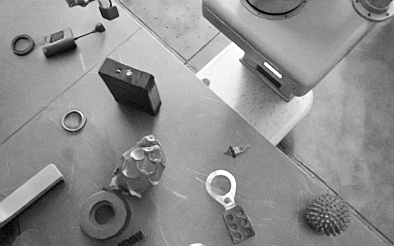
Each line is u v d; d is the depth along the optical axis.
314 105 1.626
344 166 1.538
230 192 0.608
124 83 0.542
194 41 1.730
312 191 0.615
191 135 0.646
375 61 1.698
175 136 0.645
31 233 0.282
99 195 0.572
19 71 0.685
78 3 0.542
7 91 0.672
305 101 1.369
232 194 0.607
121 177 0.560
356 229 0.595
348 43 0.669
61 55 0.696
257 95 1.376
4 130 0.648
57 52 0.684
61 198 0.610
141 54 0.698
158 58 0.695
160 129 0.649
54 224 0.596
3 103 0.664
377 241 0.589
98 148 0.638
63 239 0.589
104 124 0.652
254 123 1.340
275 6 0.656
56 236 0.590
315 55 0.658
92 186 0.616
